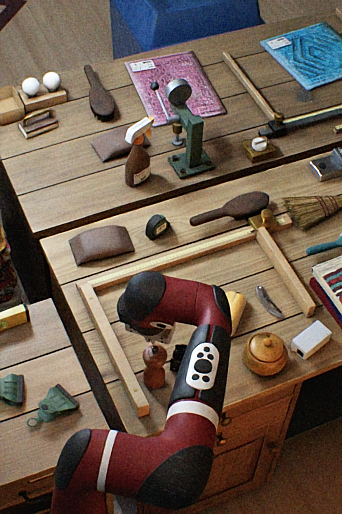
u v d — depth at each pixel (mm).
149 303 1630
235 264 2401
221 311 1606
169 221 2490
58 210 2527
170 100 2560
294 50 3028
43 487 2057
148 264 2360
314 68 2970
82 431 1365
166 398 2130
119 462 1332
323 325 2240
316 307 2322
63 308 2532
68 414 2041
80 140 2714
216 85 2907
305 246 2451
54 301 2665
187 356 1530
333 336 2262
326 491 2849
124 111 2807
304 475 2885
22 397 2046
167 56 2981
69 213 2521
